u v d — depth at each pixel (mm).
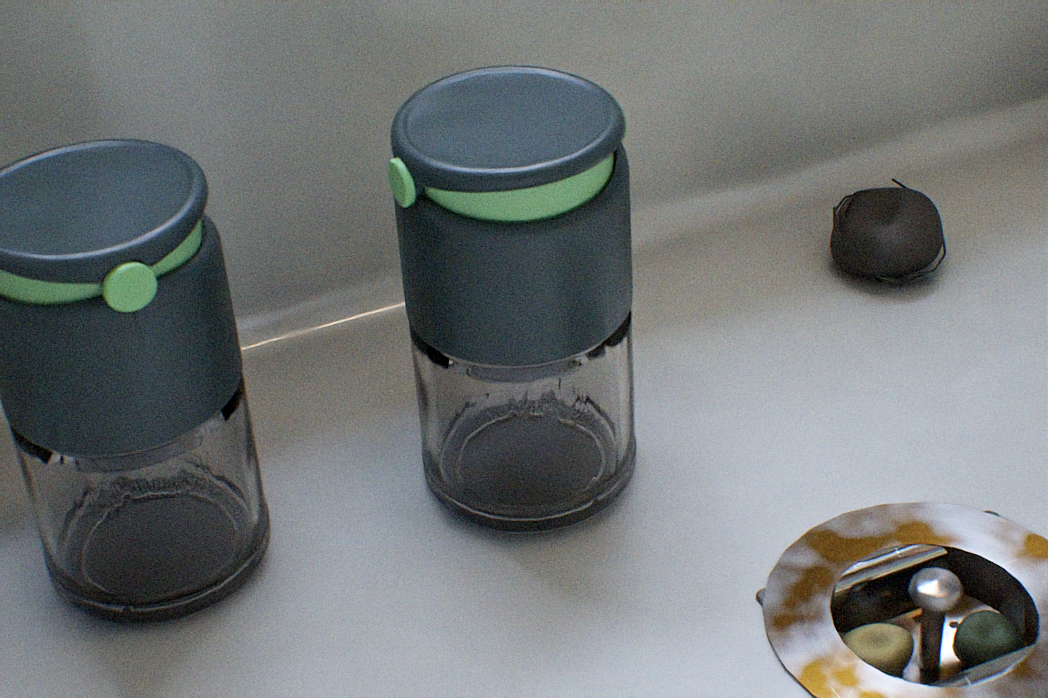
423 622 468
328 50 533
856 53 612
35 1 491
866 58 615
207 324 433
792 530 490
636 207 606
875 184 630
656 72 583
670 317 572
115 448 433
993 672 443
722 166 613
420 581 480
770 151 618
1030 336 555
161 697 450
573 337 455
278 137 541
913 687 440
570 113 450
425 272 451
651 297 581
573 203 439
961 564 482
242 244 555
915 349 553
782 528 491
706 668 450
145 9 505
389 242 575
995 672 443
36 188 433
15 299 418
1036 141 648
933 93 634
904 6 610
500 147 438
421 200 442
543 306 447
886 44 615
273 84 532
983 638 461
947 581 454
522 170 427
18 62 498
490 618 468
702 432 525
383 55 541
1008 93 648
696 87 593
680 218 612
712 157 610
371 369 557
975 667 445
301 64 532
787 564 478
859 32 608
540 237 435
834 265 591
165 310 420
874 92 623
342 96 543
